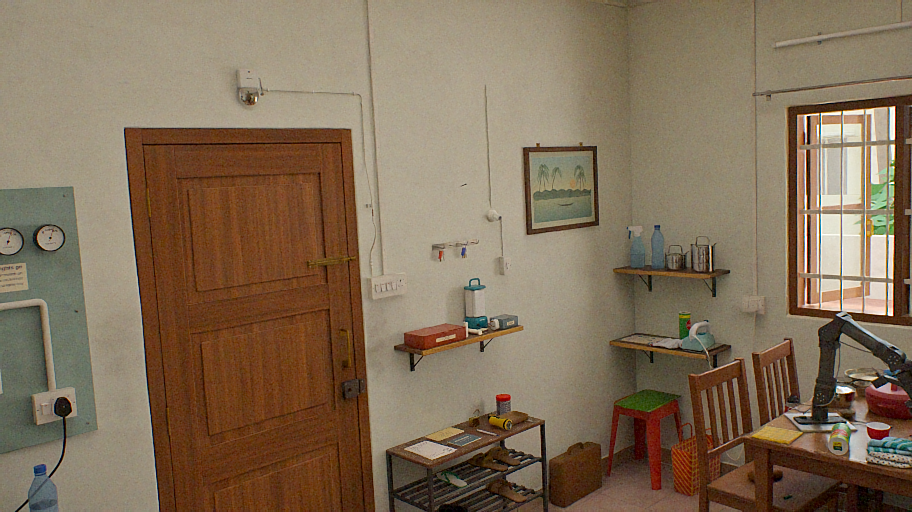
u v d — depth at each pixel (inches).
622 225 185.02
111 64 102.80
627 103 184.24
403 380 140.02
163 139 108.08
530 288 162.97
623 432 189.03
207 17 111.66
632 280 188.91
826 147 155.53
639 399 180.61
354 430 133.11
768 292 165.04
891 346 115.58
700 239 175.22
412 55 138.22
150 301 107.76
